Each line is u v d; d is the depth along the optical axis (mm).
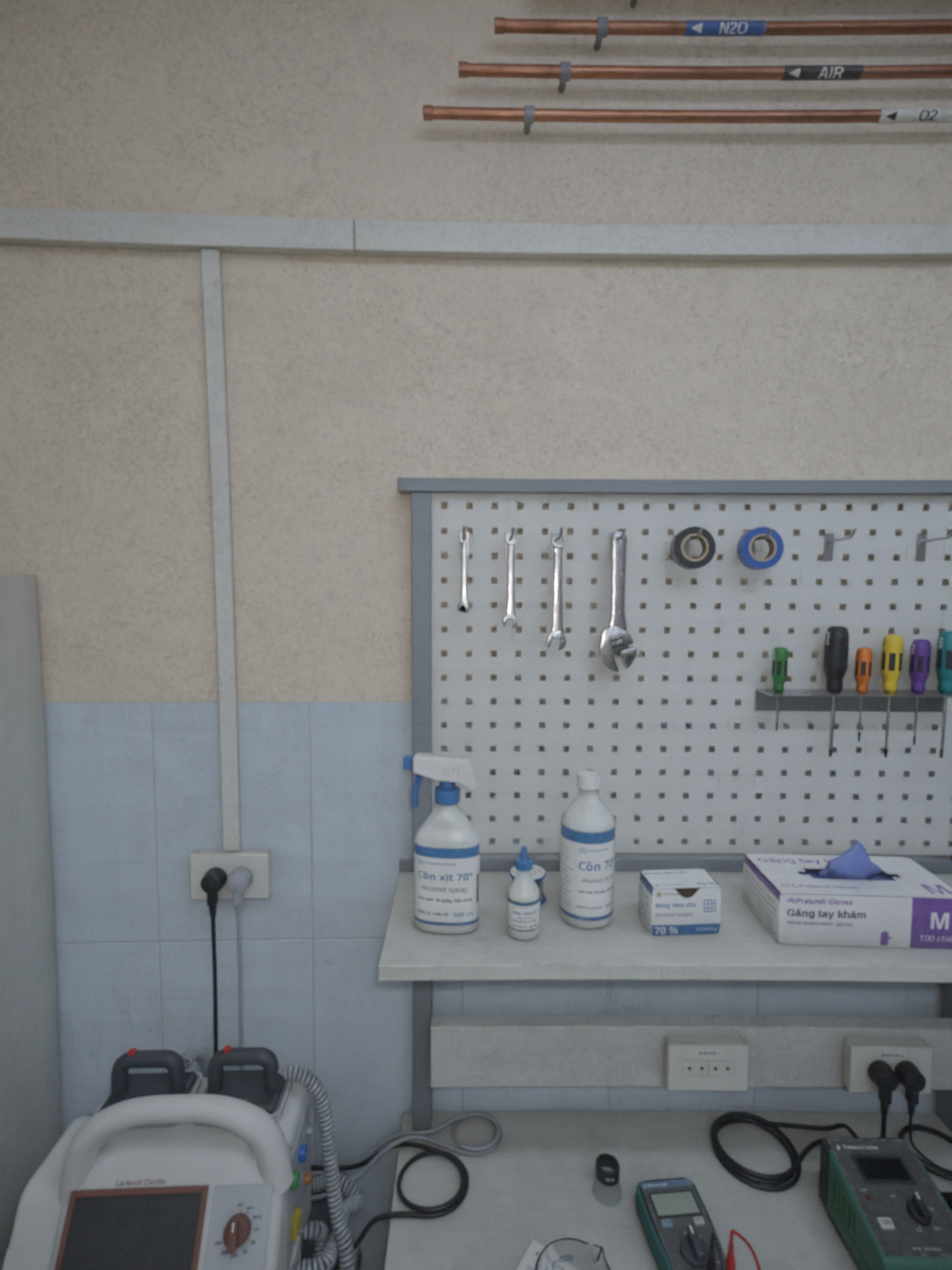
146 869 1101
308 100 992
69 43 979
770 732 1062
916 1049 1048
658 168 1010
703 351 1038
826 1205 980
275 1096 932
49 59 980
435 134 999
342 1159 1159
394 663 1077
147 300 1014
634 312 1030
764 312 1034
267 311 1019
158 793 1089
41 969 1070
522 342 1031
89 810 1090
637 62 996
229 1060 933
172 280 1012
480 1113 1128
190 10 978
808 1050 1071
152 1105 851
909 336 1042
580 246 997
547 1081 1068
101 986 1120
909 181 1020
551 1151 1073
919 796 1078
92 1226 840
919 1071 1032
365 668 1077
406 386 1034
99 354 1021
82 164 995
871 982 1146
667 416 1047
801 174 1016
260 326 1021
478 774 1060
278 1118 915
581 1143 1088
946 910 852
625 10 989
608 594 1035
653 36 993
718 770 1067
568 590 1033
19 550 1048
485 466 1049
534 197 1011
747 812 1075
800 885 875
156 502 1044
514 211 1012
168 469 1040
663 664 1048
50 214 978
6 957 990
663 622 1041
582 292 1026
